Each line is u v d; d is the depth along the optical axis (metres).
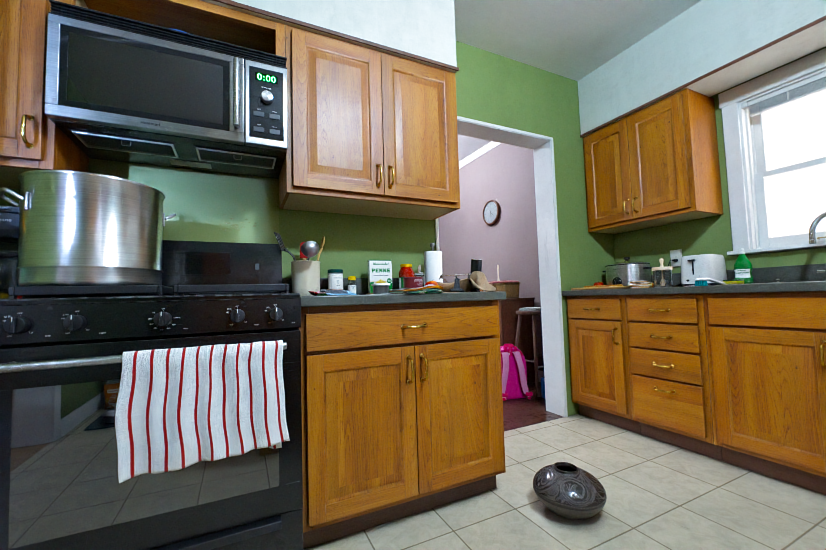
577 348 2.539
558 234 2.663
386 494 1.336
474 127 2.440
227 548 1.039
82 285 1.012
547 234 2.713
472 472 1.502
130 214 1.099
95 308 0.947
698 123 2.200
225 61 1.391
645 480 1.681
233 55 1.409
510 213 4.046
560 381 2.606
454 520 1.424
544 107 2.684
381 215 2.031
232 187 1.732
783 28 1.772
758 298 1.648
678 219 2.390
